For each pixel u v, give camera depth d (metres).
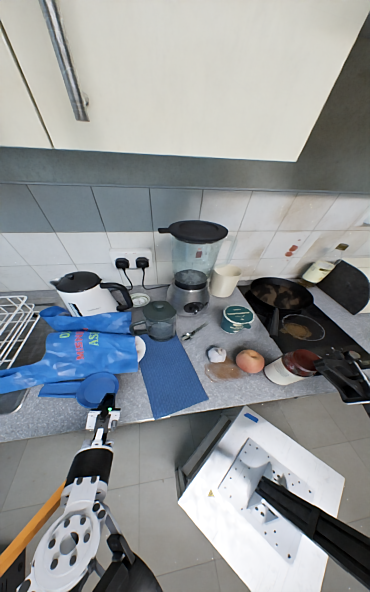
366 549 0.290
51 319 0.567
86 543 0.172
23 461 0.930
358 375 0.297
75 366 0.490
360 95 0.395
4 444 0.978
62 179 0.451
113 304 0.600
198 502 0.576
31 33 0.139
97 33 0.143
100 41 0.146
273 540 0.521
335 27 0.155
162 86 0.169
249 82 0.174
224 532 0.533
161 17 0.140
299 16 0.148
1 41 0.140
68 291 0.467
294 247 0.750
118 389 0.467
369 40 0.334
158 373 0.502
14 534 0.757
